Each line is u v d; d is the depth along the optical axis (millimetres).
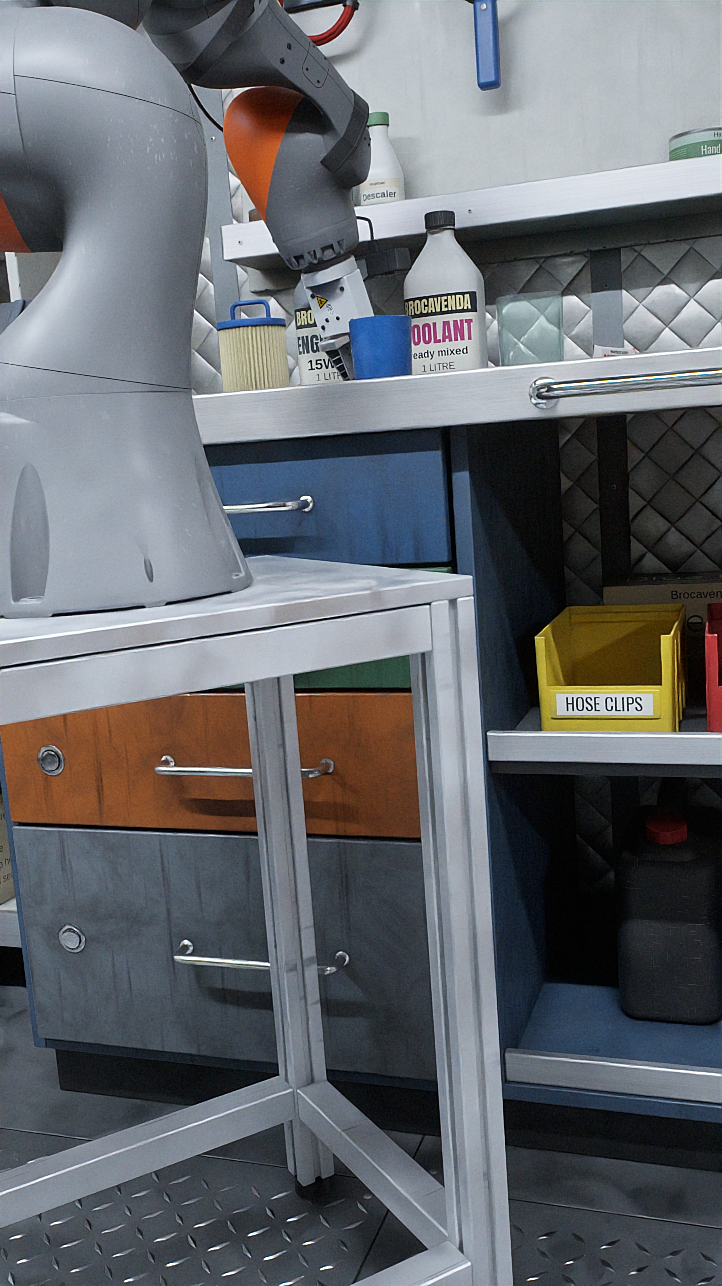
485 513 1308
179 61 1244
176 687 817
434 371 1568
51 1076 1640
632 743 1241
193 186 893
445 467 1238
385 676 1290
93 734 1423
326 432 1238
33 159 848
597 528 1791
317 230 1389
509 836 1402
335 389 1227
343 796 1332
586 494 1787
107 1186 1202
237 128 1352
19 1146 1476
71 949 1488
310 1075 1313
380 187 1697
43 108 835
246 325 1365
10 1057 1702
